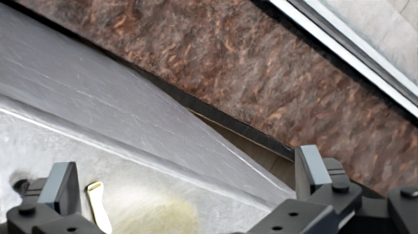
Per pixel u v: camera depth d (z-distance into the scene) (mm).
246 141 2373
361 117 2004
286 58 1691
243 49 1588
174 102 1380
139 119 976
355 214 230
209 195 830
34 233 214
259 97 1696
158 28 1413
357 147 2063
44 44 1080
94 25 1317
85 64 1144
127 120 915
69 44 1249
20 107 639
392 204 224
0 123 612
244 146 2379
